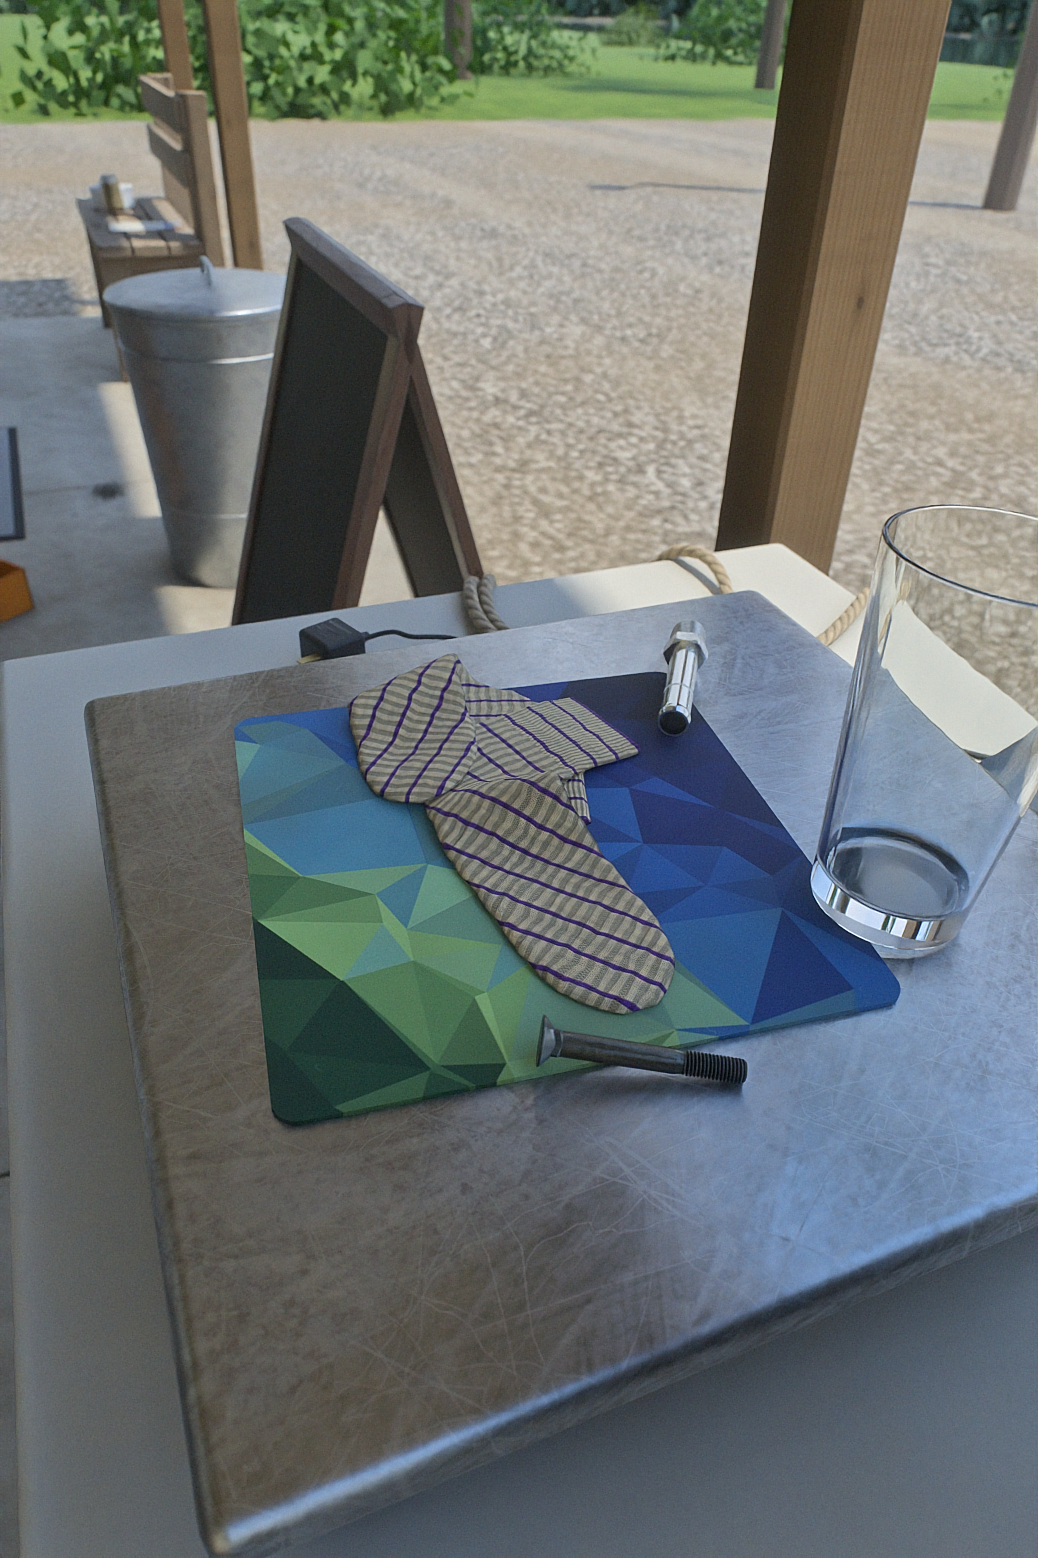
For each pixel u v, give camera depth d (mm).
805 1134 363
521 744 527
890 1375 382
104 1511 341
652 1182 346
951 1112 372
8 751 675
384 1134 358
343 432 1218
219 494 2347
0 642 2265
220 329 2138
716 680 604
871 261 906
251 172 3377
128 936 429
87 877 582
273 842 474
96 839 608
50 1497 344
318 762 524
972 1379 382
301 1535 274
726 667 616
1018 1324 399
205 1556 332
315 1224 331
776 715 576
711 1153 356
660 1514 345
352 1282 316
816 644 642
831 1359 386
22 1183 434
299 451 1377
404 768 510
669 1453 360
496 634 640
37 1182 434
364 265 1168
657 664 617
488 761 515
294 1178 343
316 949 422
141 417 2317
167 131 4056
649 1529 342
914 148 864
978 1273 414
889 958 431
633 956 418
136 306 2127
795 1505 348
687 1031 394
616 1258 325
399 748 528
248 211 3434
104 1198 429
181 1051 383
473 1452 287
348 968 414
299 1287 315
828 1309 326
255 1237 327
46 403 3549
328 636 741
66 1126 455
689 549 914
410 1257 323
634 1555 336
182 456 2301
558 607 856
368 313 1131
